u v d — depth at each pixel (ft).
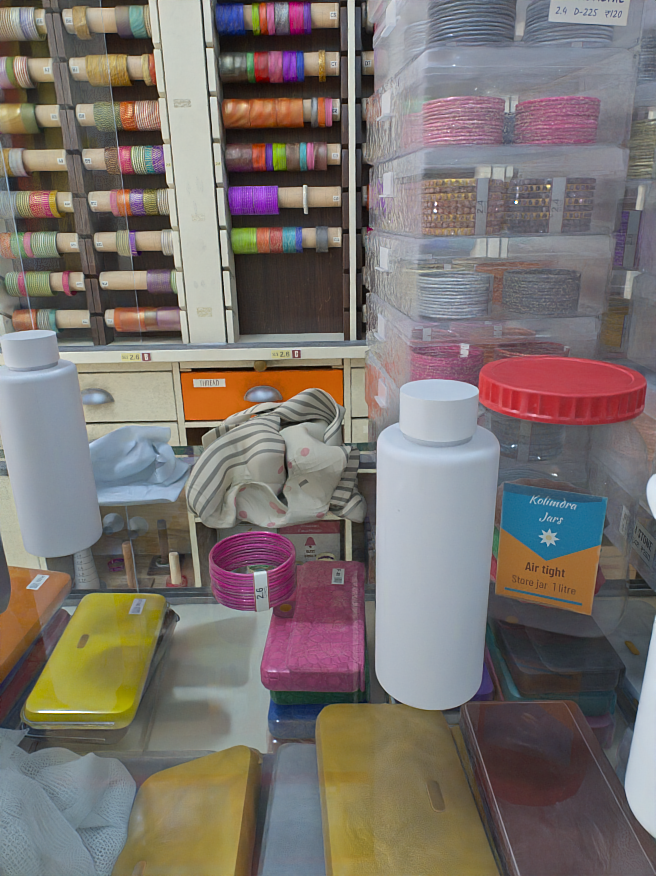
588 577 1.324
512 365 1.490
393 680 1.212
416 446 1.067
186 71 4.695
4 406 1.612
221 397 5.568
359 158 5.016
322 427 2.214
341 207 5.505
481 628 1.180
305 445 1.867
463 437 1.056
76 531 1.760
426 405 1.035
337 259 5.654
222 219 5.064
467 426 1.054
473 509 1.062
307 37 5.066
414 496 1.056
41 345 1.618
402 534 1.094
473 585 1.120
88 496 1.777
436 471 1.028
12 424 1.624
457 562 1.087
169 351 5.290
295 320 5.839
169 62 4.675
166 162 4.919
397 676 1.201
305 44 5.083
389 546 1.127
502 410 1.336
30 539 1.746
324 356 5.308
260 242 5.227
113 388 5.537
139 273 5.367
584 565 1.320
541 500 1.312
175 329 5.512
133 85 4.955
